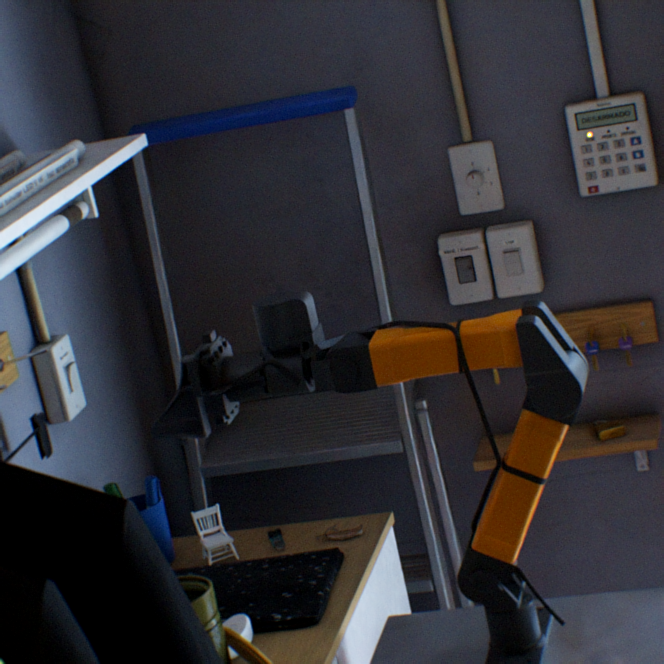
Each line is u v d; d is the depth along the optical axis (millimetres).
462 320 2232
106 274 3052
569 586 3211
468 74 2978
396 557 2833
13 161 2588
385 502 3233
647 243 3003
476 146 3004
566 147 2982
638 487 3131
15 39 2830
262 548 2819
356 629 2556
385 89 3013
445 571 3032
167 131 2983
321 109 2923
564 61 2942
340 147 3057
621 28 2908
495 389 3130
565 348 2213
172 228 3159
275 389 2255
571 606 2415
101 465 2917
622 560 3177
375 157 3050
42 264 2807
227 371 2263
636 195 2983
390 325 2256
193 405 2263
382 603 2712
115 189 3147
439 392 3152
